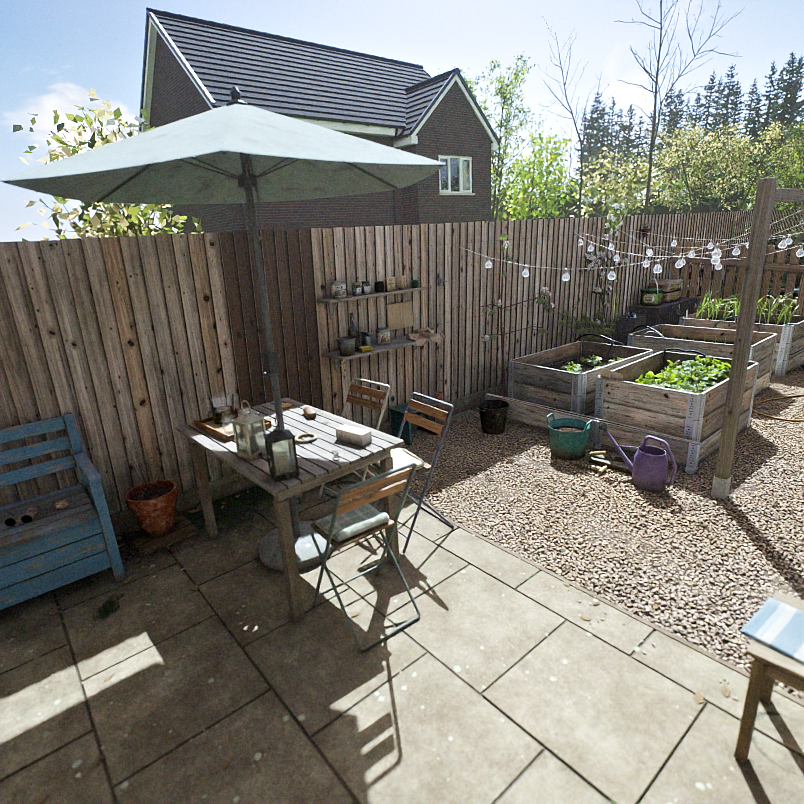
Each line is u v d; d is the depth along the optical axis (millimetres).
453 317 4897
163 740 1904
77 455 2950
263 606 2581
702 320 6285
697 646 2186
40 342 2859
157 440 3373
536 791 1652
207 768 1789
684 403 3672
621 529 3049
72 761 1845
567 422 4182
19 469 2833
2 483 2796
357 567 2843
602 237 6277
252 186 2433
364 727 1906
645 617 2376
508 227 5139
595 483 3613
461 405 5228
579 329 5953
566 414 4314
